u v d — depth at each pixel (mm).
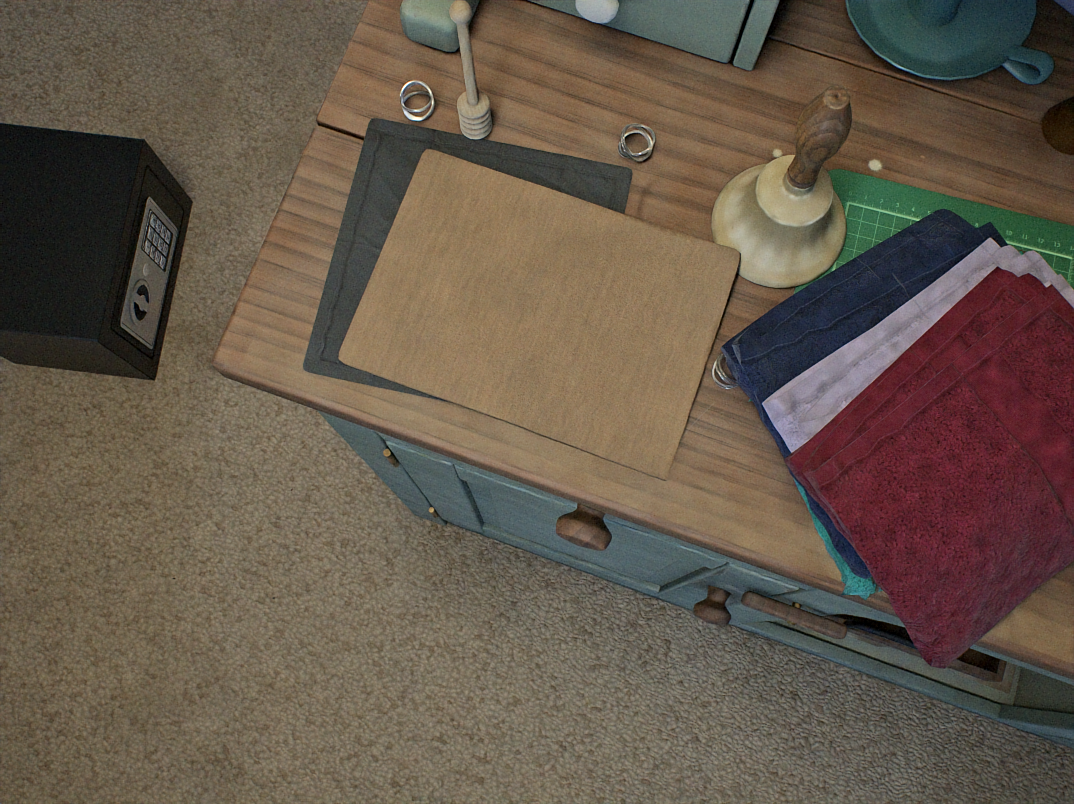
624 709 1440
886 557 551
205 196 1609
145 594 1476
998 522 561
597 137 672
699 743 1430
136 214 1412
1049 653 600
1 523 1499
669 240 649
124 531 1496
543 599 1473
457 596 1474
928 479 560
